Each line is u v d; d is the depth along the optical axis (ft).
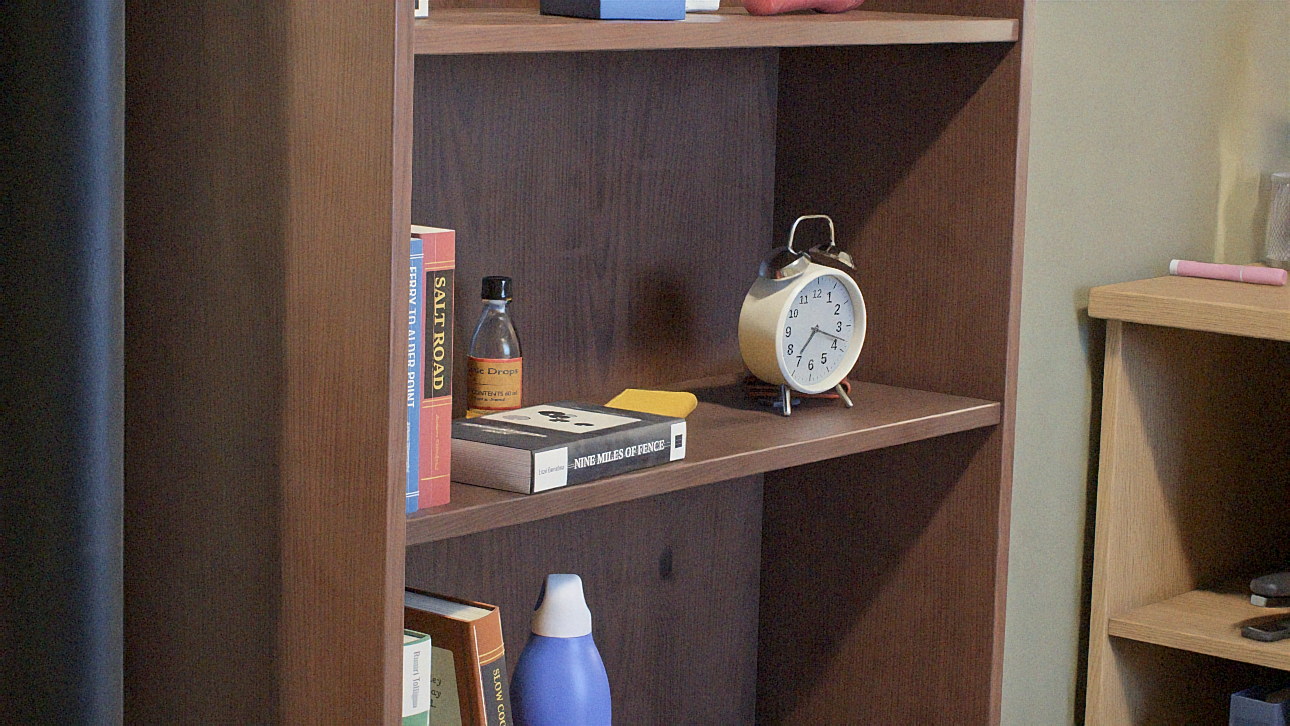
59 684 1.286
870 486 7.903
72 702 1.289
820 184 7.912
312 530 5.979
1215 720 10.220
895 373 7.814
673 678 7.926
